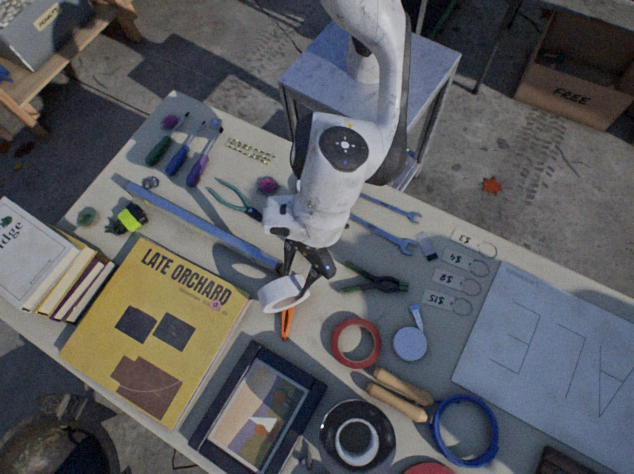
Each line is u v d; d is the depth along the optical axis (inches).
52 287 31.01
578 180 69.99
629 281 62.58
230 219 38.29
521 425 30.12
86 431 54.28
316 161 19.80
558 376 31.17
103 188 40.45
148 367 32.34
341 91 45.19
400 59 22.02
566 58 80.55
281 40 87.04
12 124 82.18
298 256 36.45
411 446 30.01
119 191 40.20
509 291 34.00
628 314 32.83
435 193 70.50
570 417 29.99
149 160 40.40
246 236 37.50
